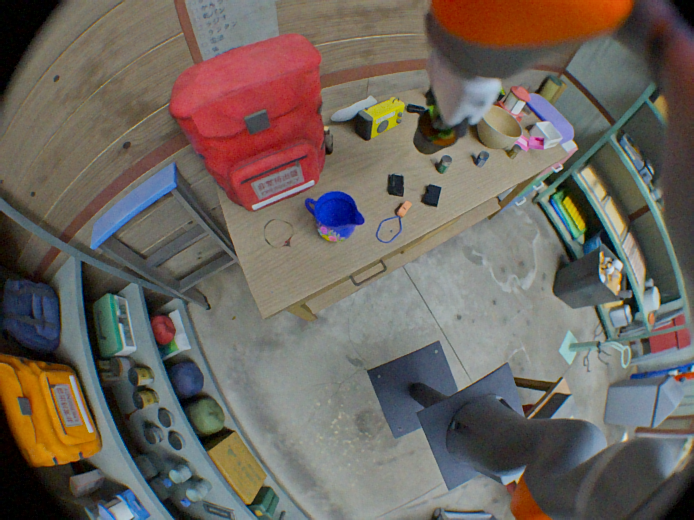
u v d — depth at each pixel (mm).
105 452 250
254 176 485
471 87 193
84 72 162
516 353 1355
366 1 451
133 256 712
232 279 1361
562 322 1447
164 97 412
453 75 188
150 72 322
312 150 515
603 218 1179
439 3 98
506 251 1586
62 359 310
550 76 1108
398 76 807
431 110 397
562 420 317
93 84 211
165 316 1017
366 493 1002
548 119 1003
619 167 1143
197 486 496
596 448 195
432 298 1434
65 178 306
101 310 628
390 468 1075
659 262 1000
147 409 636
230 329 1265
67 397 206
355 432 1144
